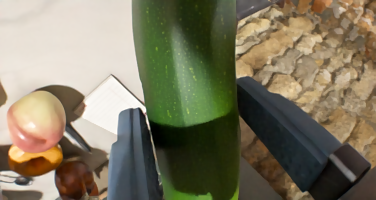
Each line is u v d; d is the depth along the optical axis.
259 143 0.494
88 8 0.172
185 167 0.070
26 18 0.130
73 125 0.278
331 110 0.505
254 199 0.347
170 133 0.064
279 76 0.564
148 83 0.057
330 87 0.528
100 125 0.316
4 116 0.172
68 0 0.150
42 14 0.140
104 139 0.364
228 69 0.054
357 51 0.632
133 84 0.313
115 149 0.054
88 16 0.179
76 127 0.286
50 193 0.351
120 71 0.273
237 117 0.069
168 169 0.076
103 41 0.217
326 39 0.692
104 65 0.245
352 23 0.601
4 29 0.118
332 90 0.533
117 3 0.192
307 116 0.053
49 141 0.181
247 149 0.483
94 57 0.224
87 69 0.229
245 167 0.386
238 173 0.085
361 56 0.612
